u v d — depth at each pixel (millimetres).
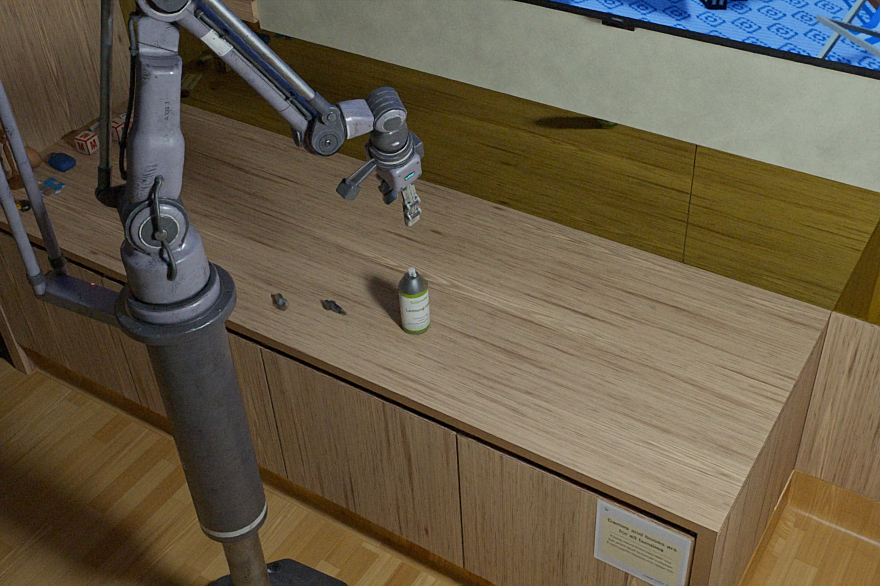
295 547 2236
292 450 2155
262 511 1746
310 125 1384
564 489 1722
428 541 2058
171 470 2420
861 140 1664
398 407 1862
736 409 1757
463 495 1898
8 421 2569
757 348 1869
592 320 1948
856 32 1507
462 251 2130
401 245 2156
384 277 2077
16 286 2443
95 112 2621
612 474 1661
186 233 1390
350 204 2280
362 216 2243
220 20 1263
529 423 1754
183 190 2354
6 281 2458
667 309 1962
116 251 2186
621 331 1921
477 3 1924
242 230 2223
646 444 1706
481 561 1990
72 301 1517
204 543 2255
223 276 1506
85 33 2521
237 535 1724
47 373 2693
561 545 1816
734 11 1590
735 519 1685
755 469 1708
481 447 1785
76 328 2393
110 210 2305
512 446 1728
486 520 1902
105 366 2421
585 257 2096
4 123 1401
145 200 1342
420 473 1936
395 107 1425
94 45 2555
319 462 2121
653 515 1677
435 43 2032
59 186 2385
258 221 2246
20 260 2356
